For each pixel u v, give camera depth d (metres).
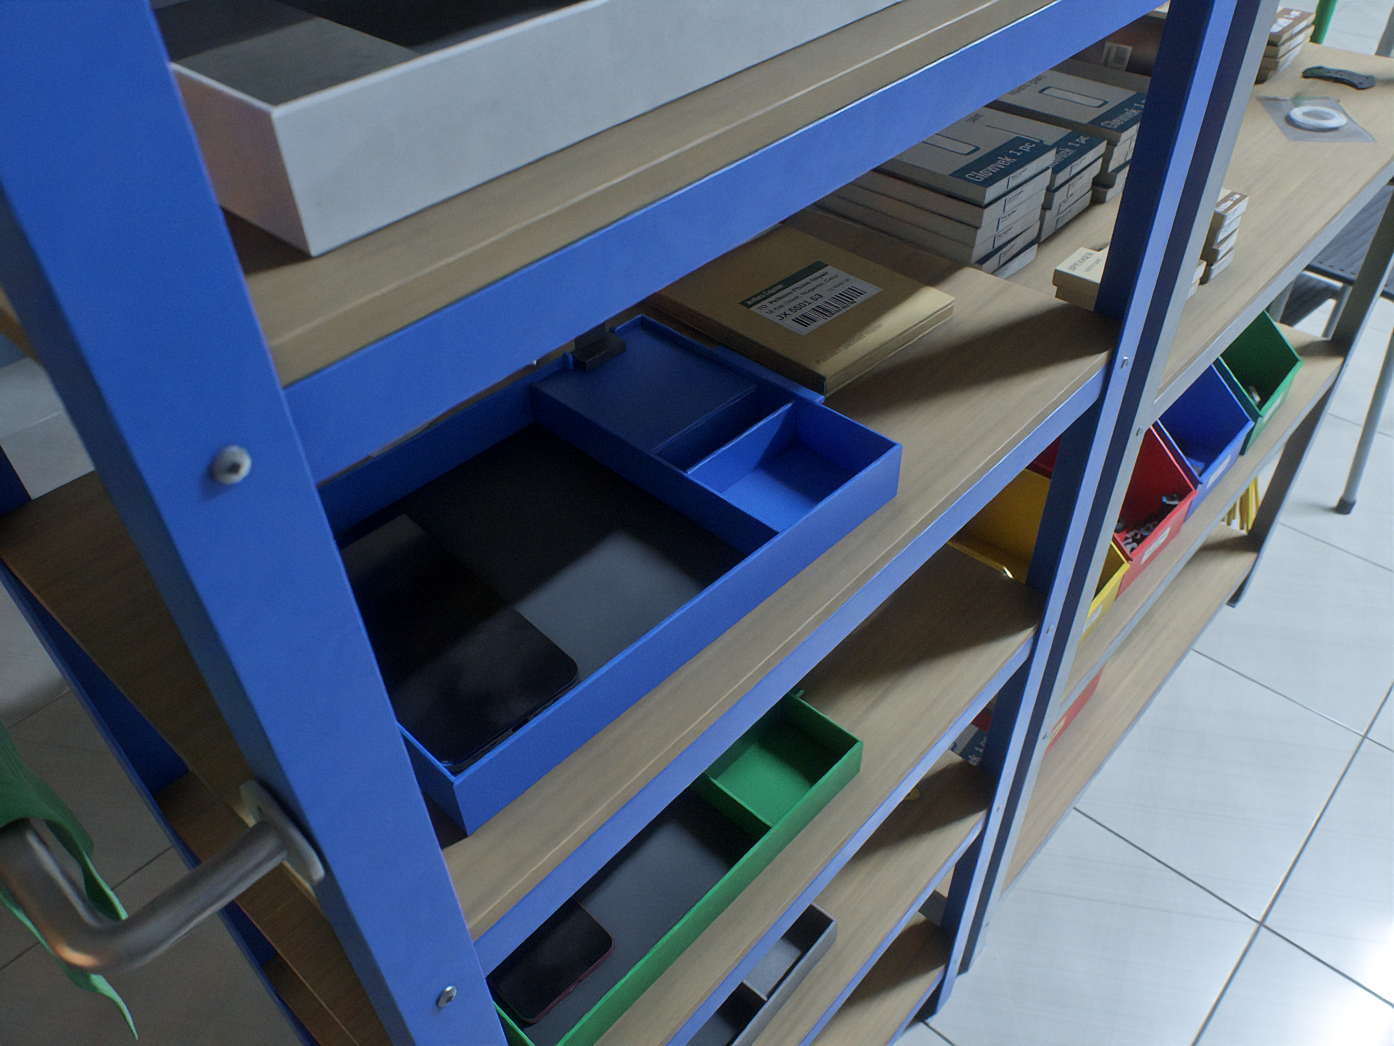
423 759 0.428
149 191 0.199
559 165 0.302
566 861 0.444
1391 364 1.823
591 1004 0.644
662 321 0.731
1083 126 1.037
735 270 0.748
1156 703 1.699
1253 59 0.638
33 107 0.179
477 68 0.276
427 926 0.380
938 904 1.458
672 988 0.654
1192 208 0.690
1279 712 1.679
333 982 0.663
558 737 0.454
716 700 0.488
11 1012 1.384
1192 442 1.377
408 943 0.376
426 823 0.353
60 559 0.571
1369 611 1.831
